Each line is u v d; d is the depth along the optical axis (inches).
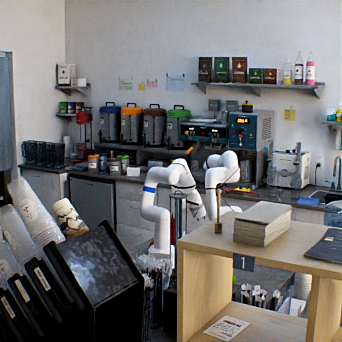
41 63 200.04
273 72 156.40
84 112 201.20
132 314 60.00
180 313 45.87
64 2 207.03
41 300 56.11
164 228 93.60
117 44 195.46
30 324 58.20
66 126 217.09
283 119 163.50
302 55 156.33
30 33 192.85
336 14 148.06
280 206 46.97
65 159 206.06
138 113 186.78
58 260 52.10
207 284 49.62
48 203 189.27
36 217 55.11
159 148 181.64
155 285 69.71
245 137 154.30
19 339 58.21
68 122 216.64
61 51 209.21
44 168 187.36
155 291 70.18
